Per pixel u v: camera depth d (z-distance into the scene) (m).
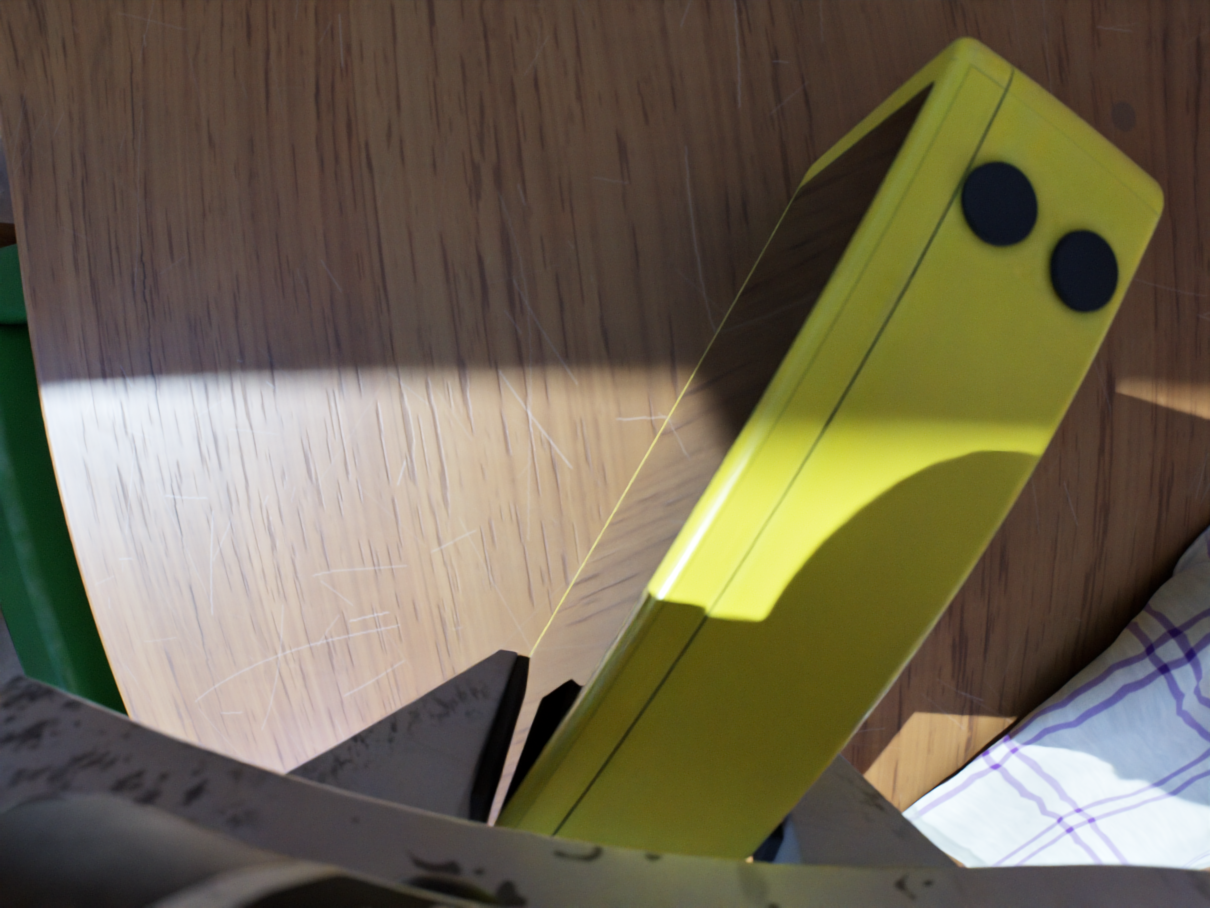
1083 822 0.144
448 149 0.128
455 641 0.148
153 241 0.135
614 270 0.131
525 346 0.135
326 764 0.069
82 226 0.135
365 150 0.129
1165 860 0.137
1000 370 0.059
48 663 0.274
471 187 0.129
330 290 0.135
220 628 0.152
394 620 0.148
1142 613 0.132
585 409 0.137
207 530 0.147
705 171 0.126
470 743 0.079
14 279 0.254
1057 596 0.138
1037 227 0.056
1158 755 0.124
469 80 0.125
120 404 0.143
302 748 0.158
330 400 0.139
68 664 0.279
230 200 0.132
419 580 0.146
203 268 0.135
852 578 0.064
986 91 0.054
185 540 0.148
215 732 0.159
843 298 0.059
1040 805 0.143
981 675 0.143
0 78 0.128
